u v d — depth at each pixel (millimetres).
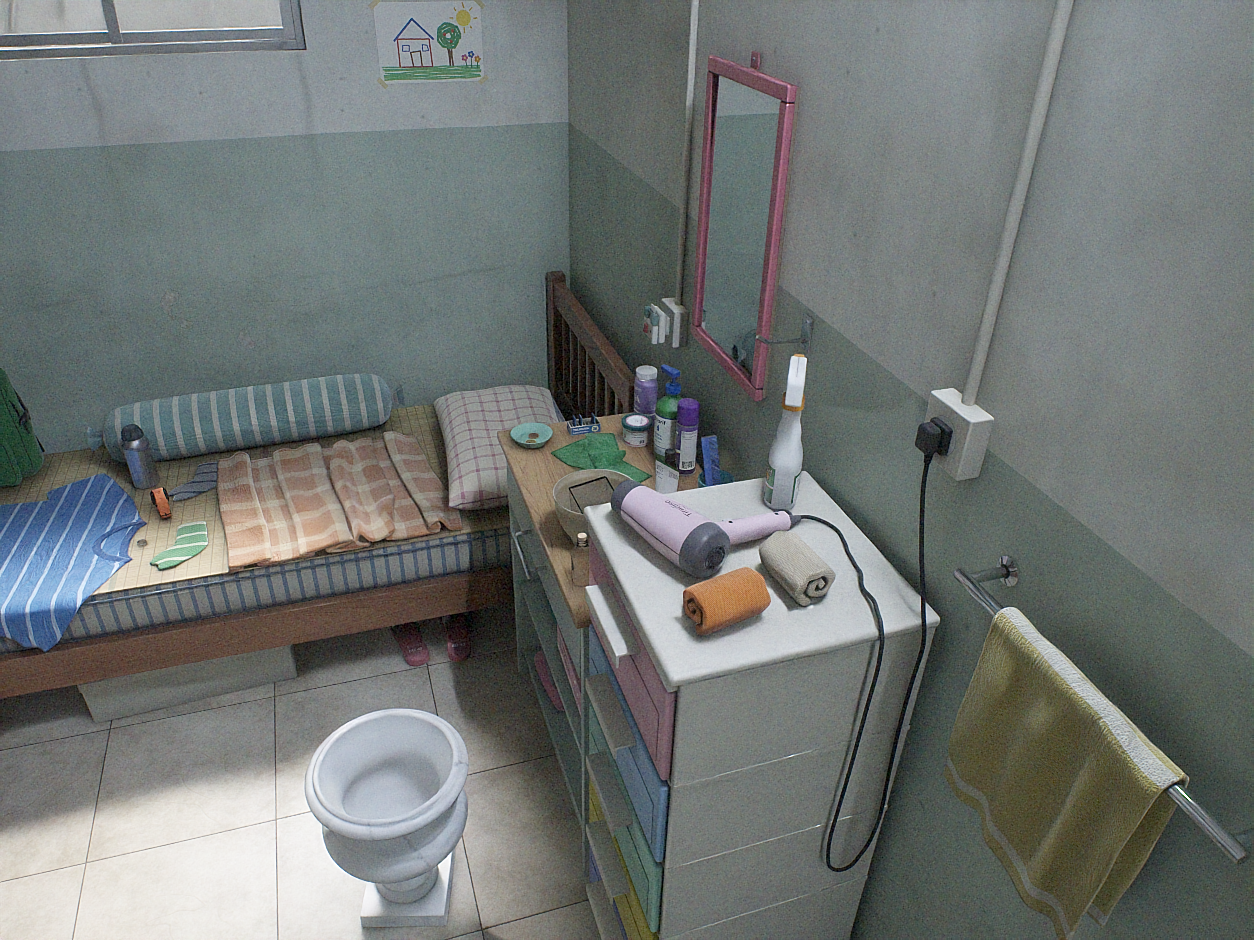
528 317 2926
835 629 1180
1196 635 846
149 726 2286
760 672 1149
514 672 2483
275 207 2514
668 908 1370
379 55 2398
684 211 1874
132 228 2425
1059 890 976
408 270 2724
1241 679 806
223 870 1953
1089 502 951
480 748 2258
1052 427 986
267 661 2382
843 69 1263
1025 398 1020
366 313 2751
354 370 2833
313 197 2532
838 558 1308
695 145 1794
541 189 2724
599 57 2282
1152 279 835
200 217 2466
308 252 2605
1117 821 867
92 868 1945
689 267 1921
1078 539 974
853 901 1544
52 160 2284
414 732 1824
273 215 2523
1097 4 843
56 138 2262
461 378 2962
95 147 2300
